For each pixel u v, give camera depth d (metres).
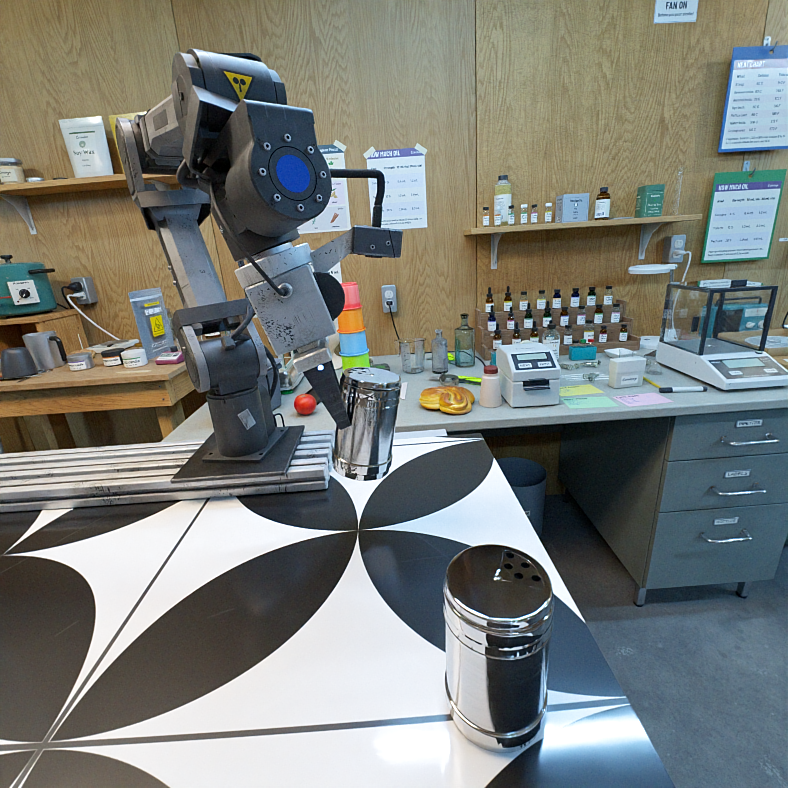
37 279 1.451
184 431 1.116
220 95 0.289
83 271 1.636
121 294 1.668
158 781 0.230
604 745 0.233
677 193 1.579
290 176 0.269
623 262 1.661
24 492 0.498
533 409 1.100
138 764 0.239
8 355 1.192
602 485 1.525
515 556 0.244
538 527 1.701
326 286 0.353
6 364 1.193
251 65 0.303
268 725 0.256
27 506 0.504
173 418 1.300
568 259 1.654
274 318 0.337
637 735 0.237
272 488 0.508
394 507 0.467
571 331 1.612
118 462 0.556
